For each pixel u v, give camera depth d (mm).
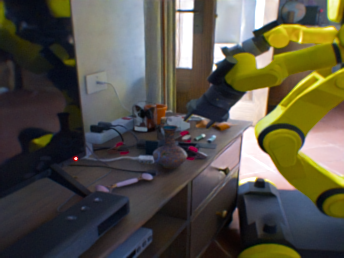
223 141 1290
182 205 1127
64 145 934
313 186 1377
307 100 1240
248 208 1503
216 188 1335
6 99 754
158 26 1502
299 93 1329
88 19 1344
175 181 996
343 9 1101
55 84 865
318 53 942
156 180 1002
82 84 1386
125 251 921
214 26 1686
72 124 945
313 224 1430
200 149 1218
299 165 1304
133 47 1633
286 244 1285
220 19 2918
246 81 983
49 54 831
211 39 1690
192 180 1109
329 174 1405
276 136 1257
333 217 1478
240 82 987
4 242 739
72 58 897
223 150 1237
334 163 2361
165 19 1546
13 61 750
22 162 825
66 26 859
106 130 1292
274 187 1681
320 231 1386
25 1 747
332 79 1180
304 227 1411
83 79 1386
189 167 1083
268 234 1301
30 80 798
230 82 1018
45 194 926
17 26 742
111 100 1568
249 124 1479
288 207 1550
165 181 996
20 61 765
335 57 938
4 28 717
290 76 3233
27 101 803
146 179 988
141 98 1778
